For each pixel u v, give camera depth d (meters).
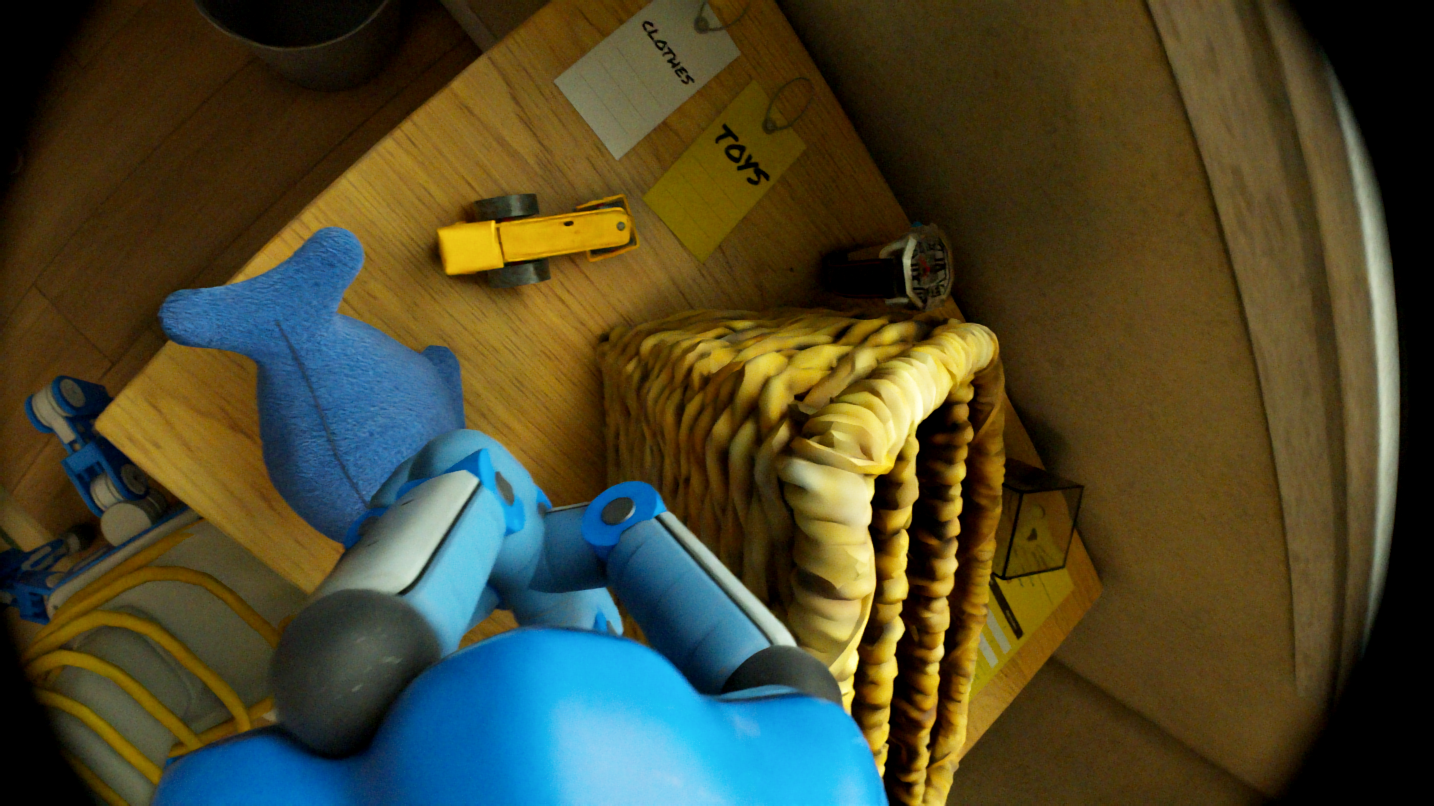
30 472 0.858
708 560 0.111
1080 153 0.323
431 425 0.289
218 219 0.902
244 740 0.063
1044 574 0.628
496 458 0.120
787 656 0.091
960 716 0.423
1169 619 0.639
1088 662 0.986
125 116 0.817
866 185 0.449
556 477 0.412
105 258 0.849
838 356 0.262
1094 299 0.398
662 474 0.301
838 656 0.177
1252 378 0.333
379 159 0.333
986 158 0.382
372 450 0.260
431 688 0.059
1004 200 0.397
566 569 0.128
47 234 0.805
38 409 0.661
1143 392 0.423
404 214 0.344
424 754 0.054
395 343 0.305
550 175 0.369
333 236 0.251
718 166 0.405
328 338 0.265
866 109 0.435
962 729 0.424
